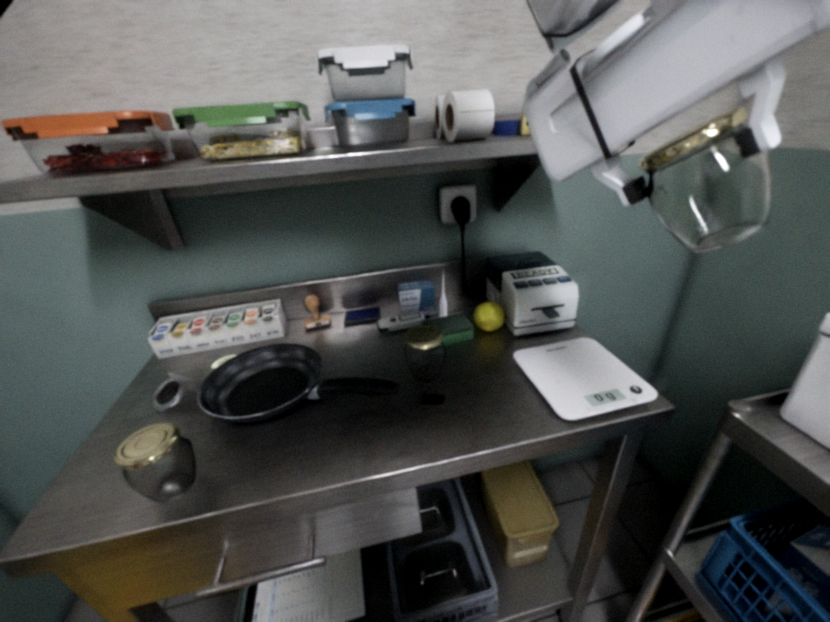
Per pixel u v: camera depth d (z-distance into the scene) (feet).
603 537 2.465
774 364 3.022
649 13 0.725
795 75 2.575
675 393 4.079
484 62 2.406
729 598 1.975
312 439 1.779
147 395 2.157
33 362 2.679
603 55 0.792
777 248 2.864
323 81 2.262
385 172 2.597
